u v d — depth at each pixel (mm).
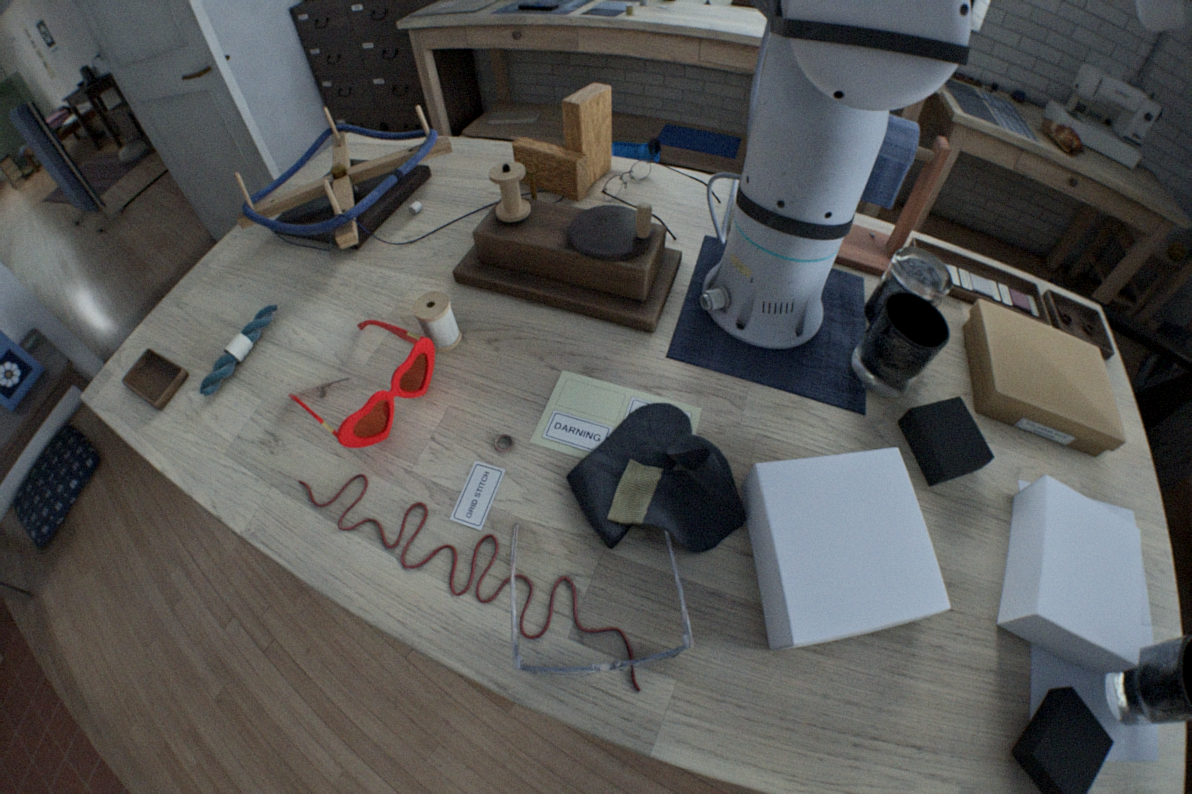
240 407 534
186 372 566
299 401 485
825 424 472
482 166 805
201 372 574
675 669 354
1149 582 311
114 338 1925
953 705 300
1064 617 278
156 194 2855
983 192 1818
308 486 465
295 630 1148
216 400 543
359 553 425
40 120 1946
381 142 910
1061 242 1695
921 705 307
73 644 1070
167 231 2471
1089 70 1001
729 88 2057
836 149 339
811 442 462
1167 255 1234
